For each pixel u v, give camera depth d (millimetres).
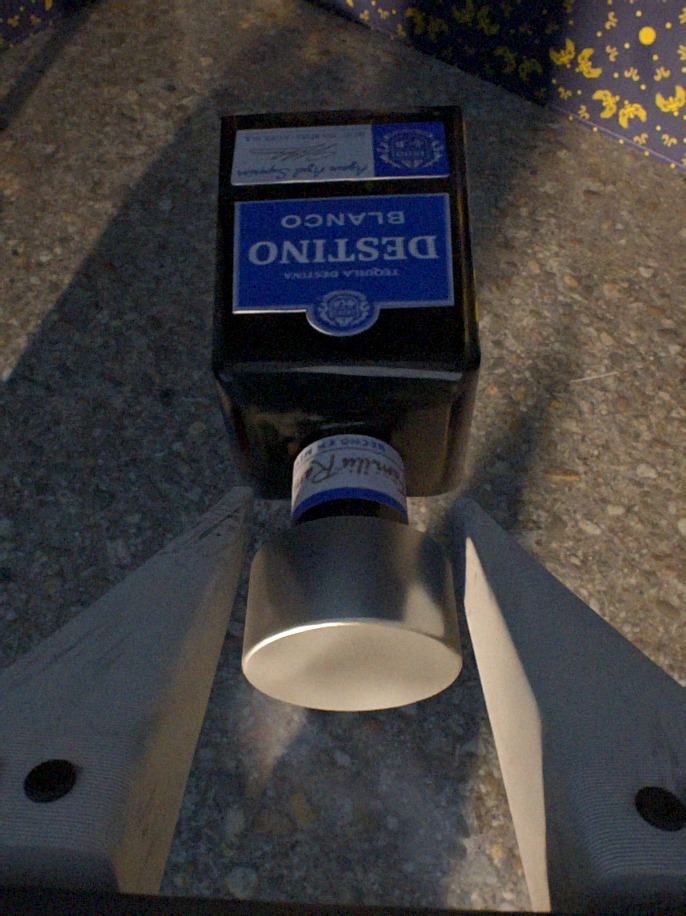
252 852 342
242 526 118
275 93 646
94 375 484
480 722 374
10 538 423
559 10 565
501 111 636
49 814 55
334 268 160
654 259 545
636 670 77
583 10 553
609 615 404
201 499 438
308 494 135
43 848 52
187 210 567
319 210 175
